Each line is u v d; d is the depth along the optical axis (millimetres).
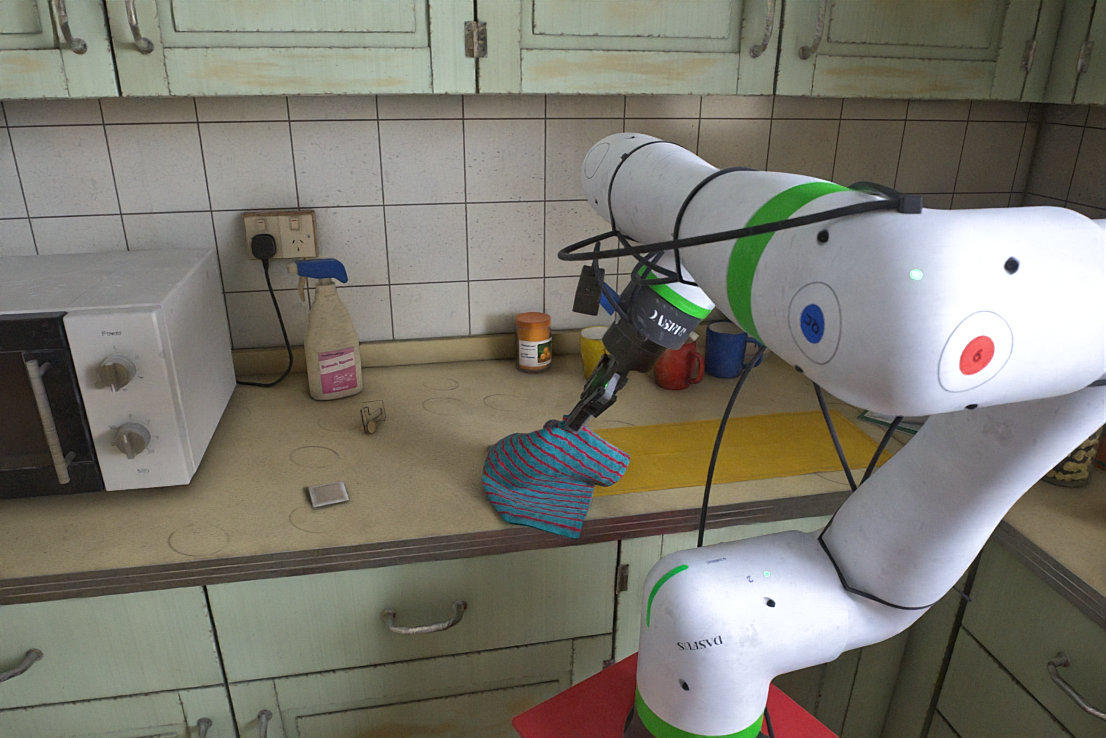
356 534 940
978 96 1170
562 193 1416
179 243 1310
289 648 968
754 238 491
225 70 946
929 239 398
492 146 1357
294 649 970
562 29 1011
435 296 1442
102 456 975
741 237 458
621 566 1022
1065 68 1153
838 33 1089
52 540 915
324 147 1299
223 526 951
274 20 937
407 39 981
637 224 705
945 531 623
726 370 1411
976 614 1053
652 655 715
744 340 1398
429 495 1027
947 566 648
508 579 996
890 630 728
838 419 1258
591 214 1443
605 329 1415
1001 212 432
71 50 901
